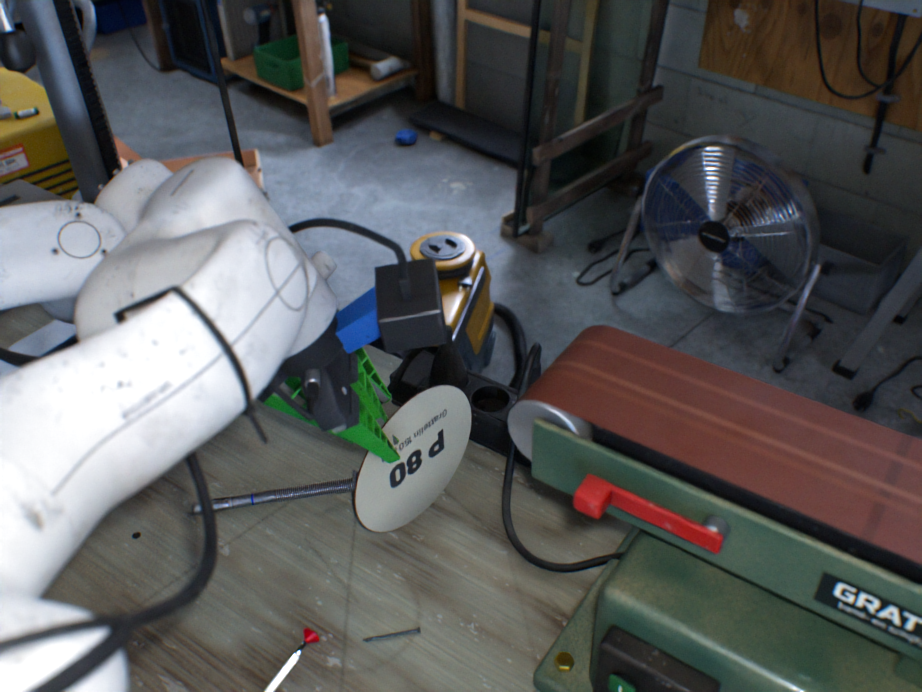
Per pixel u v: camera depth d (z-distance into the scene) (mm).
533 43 2285
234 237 467
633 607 578
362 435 679
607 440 572
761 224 2253
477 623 738
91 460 394
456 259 2021
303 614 750
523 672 702
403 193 3052
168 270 482
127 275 495
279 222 582
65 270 624
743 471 535
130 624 337
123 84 3893
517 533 812
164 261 486
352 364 697
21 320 1093
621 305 2507
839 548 507
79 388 395
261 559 796
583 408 583
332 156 3289
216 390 430
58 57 806
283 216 2951
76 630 305
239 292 448
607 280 2606
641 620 575
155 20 3861
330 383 632
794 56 2471
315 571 784
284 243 496
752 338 2374
